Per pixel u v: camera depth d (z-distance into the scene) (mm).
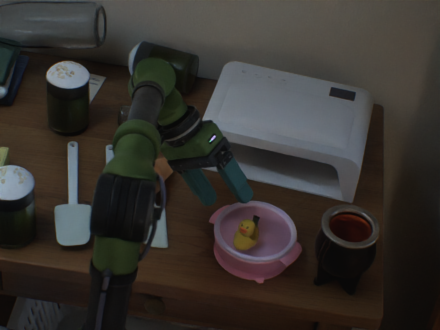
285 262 1502
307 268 1551
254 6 1797
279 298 1500
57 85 1662
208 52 1878
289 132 1631
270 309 1504
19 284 1622
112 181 1145
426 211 2074
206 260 1544
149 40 1878
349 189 1650
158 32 1863
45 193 1624
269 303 1495
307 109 1666
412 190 2040
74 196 1612
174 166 1493
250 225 1484
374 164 1751
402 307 2282
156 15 1838
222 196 1656
